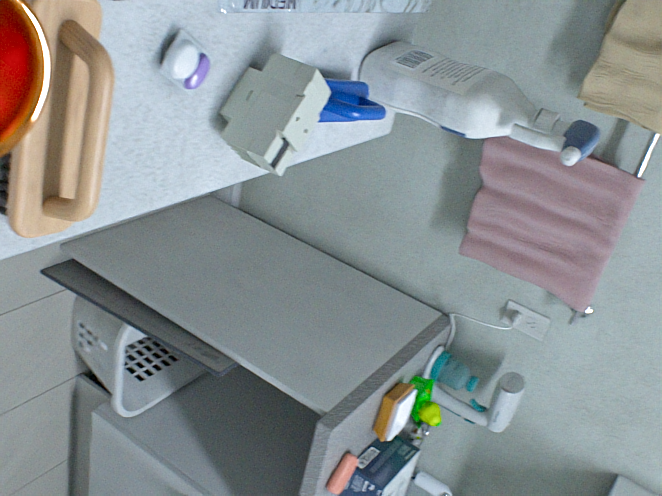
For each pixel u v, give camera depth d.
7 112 0.300
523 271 1.627
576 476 1.813
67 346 1.976
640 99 1.388
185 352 1.546
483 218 1.652
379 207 1.906
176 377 2.089
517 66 1.584
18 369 1.853
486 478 1.977
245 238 2.022
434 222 1.824
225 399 2.099
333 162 1.947
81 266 1.816
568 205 1.520
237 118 0.551
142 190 0.524
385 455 1.640
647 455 1.687
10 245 0.443
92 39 0.371
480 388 1.898
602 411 1.719
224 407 2.067
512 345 1.804
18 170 0.393
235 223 2.093
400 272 1.931
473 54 1.632
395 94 0.706
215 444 1.929
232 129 0.549
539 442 1.845
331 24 0.643
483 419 1.771
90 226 0.495
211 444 1.926
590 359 1.696
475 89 0.669
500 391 1.686
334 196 1.980
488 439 1.933
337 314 1.764
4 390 1.843
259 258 1.935
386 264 1.949
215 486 1.800
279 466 1.906
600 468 1.768
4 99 0.302
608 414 1.712
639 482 1.720
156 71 0.485
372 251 1.963
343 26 0.662
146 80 0.481
